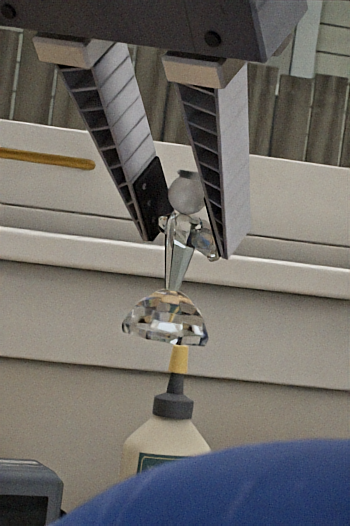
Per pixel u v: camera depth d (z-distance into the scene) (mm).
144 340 1188
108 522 210
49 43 565
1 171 1227
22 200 1233
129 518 205
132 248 1149
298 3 522
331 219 1303
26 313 1162
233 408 1225
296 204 1294
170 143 1264
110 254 1145
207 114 563
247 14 499
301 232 1297
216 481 199
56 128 1237
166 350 1193
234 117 563
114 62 578
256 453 204
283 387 1235
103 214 1251
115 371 1197
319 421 1245
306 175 1295
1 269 1155
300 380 1223
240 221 605
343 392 1249
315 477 193
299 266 1186
